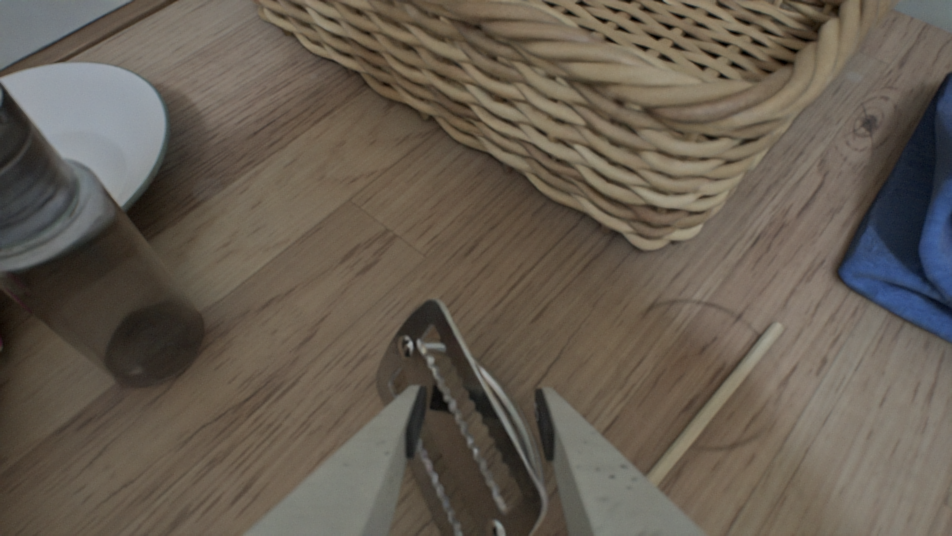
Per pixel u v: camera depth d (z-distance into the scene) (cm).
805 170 24.0
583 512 10.0
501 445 15.1
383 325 20.6
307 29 26.8
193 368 19.9
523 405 19.0
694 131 15.2
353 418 18.9
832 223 22.6
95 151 24.5
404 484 17.7
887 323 20.2
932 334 19.9
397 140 25.5
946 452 17.8
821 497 17.2
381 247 22.5
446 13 18.3
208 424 18.9
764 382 19.2
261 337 20.5
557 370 19.6
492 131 22.2
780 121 15.6
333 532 8.9
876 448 17.9
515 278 21.6
